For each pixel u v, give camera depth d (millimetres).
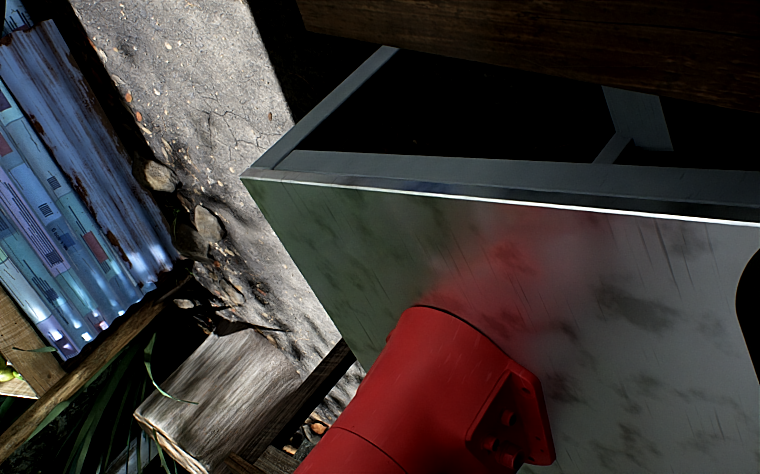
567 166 581
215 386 3706
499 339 721
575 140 1676
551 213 555
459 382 717
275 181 776
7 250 3053
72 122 3011
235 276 3494
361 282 813
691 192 500
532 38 364
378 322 855
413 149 2048
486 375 722
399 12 405
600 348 632
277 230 851
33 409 3375
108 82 2909
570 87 1585
